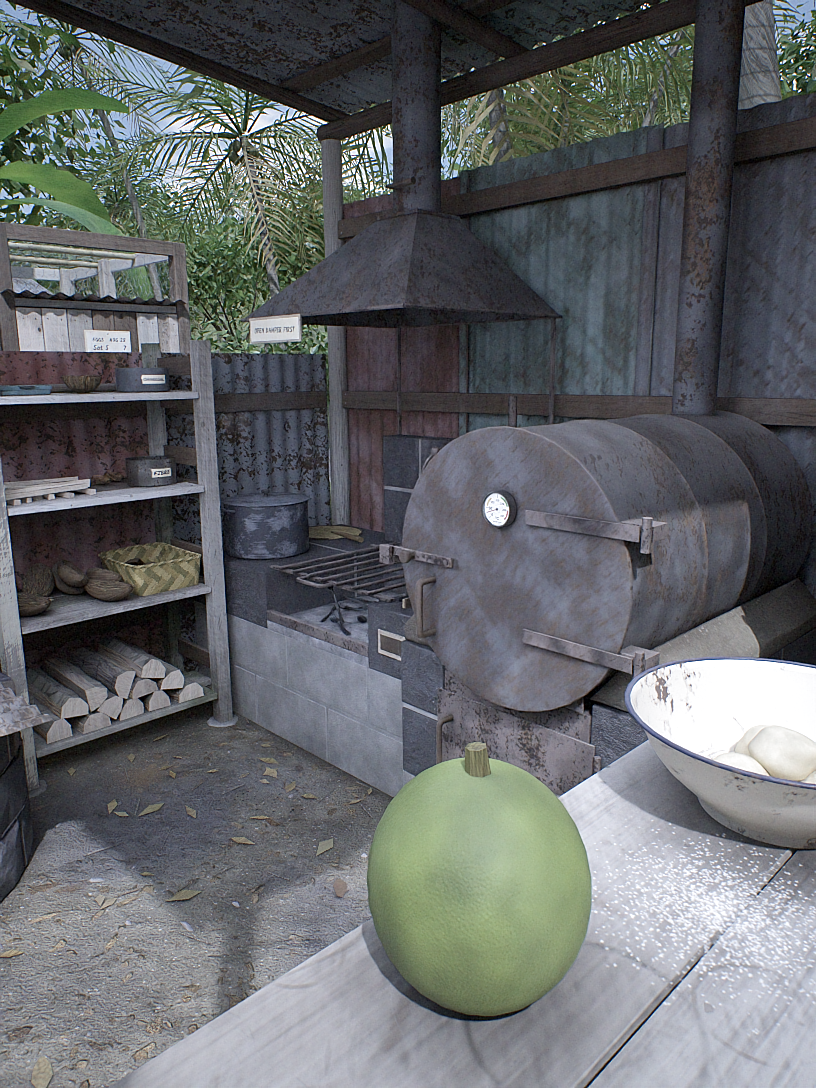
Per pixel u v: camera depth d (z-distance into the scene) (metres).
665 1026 0.514
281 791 2.426
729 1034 0.507
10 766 1.977
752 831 0.716
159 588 2.694
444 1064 0.487
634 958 0.573
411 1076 0.479
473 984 0.473
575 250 2.603
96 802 2.372
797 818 0.650
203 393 2.646
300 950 1.758
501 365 2.900
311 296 2.461
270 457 3.368
